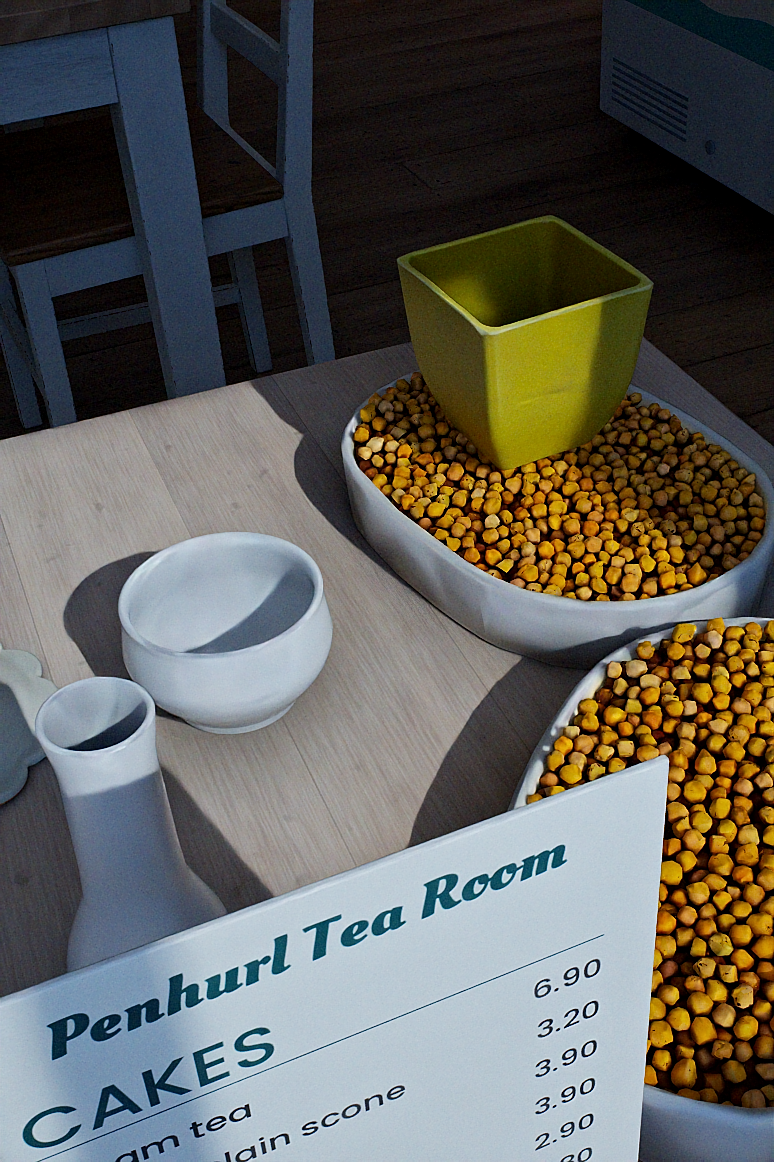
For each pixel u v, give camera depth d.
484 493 0.691
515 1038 0.312
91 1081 0.264
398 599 0.688
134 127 1.645
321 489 0.767
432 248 0.680
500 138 3.199
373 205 2.947
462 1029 0.303
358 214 2.915
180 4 1.574
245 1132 0.292
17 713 0.623
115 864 0.456
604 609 0.615
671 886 0.499
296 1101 0.293
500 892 0.282
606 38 3.018
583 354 0.648
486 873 0.277
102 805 0.441
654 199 2.886
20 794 0.599
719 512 0.672
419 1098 0.310
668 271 2.631
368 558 0.715
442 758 0.601
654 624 0.621
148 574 0.627
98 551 0.734
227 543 0.641
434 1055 0.304
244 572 0.654
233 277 2.322
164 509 0.761
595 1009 0.319
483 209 2.899
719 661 0.584
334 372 0.866
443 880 0.273
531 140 3.179
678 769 0.528
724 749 0.538
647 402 0.750
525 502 0.672
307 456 0.793
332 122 3.342
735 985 0.469
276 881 0.554
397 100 3.435
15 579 0.719
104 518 0.757
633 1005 0.324
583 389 0.662
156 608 0.643
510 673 0.641
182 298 1.782
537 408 0.656
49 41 1.565
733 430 0.788
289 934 0.264
